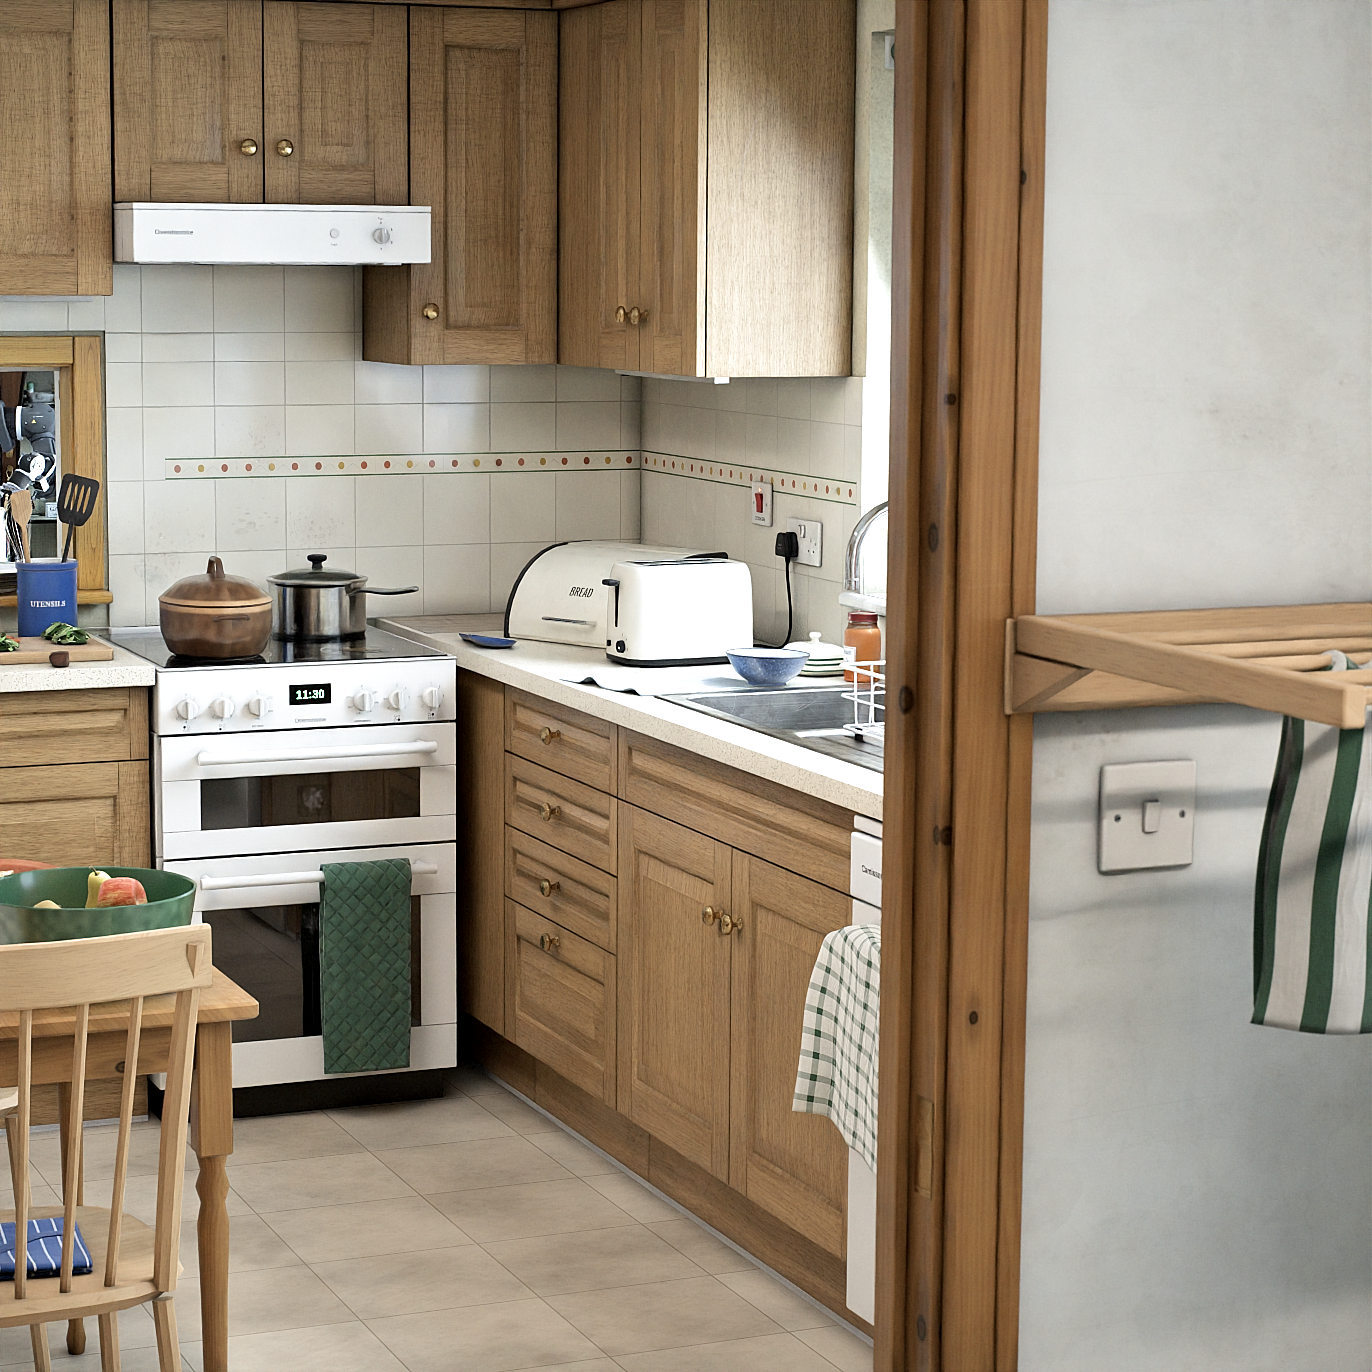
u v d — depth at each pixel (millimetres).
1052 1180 2549
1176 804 2539
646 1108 5576
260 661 6083
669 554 6349
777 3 5847
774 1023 5060
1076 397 2466
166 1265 3811
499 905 6239
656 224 6026
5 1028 3848
